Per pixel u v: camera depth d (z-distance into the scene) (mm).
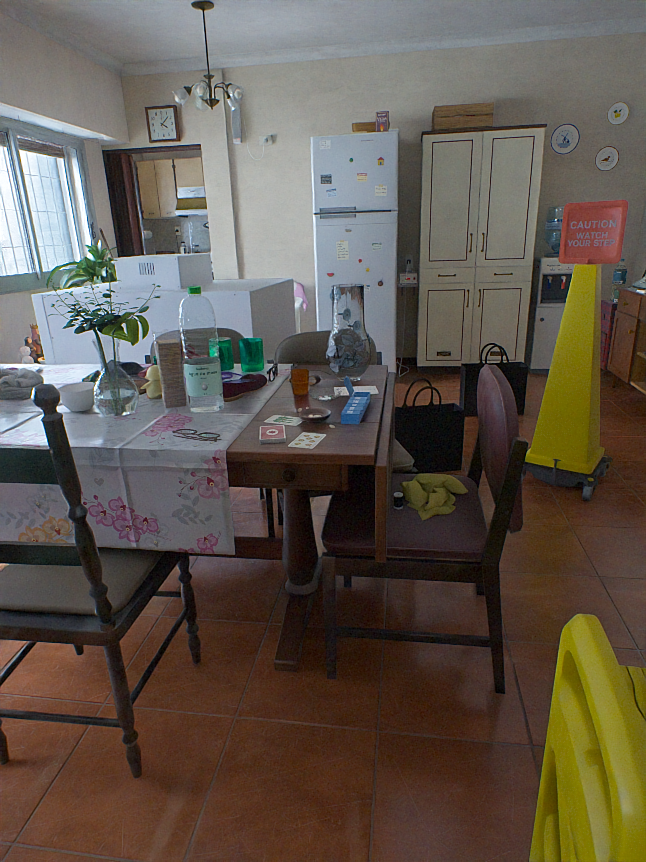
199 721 1476
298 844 1169
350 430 1353
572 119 4446
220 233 5126
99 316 1440
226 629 1819
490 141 4218
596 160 4502
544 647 1690
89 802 1273
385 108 4614
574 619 634
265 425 1411
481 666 1626
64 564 1109
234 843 1176
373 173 4166
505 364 3807
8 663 1709
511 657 1658
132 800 1274
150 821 1227
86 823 1227
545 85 4395
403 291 5096
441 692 1540
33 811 1259
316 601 1942
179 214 7556
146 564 1375
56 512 1371
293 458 1232
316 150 4170
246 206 5044
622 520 2395
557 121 4466
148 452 1275
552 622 1795
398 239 4736
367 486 1708
